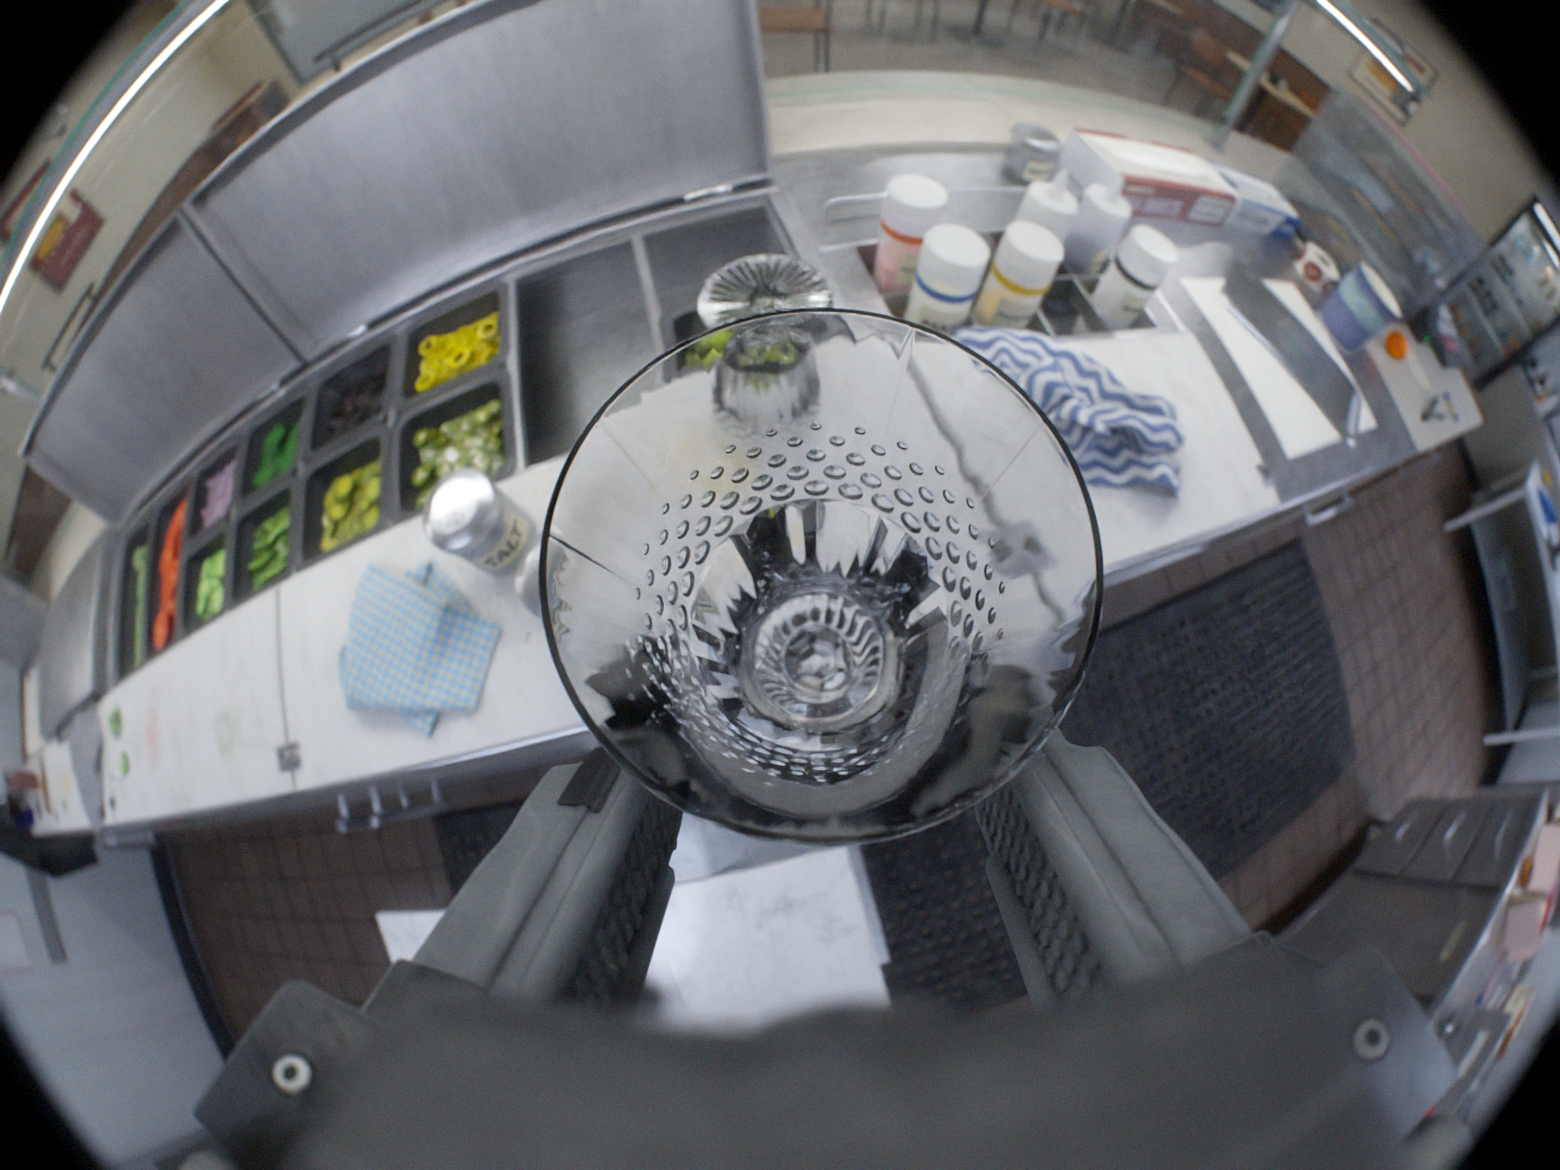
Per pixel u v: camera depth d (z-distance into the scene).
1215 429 0.471
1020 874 0.074
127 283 0.247
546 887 0.055
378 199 0.421
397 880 1.235
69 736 0.392
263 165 0.281
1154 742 1.268
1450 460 1.455
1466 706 1.158
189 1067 0.635
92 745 0.407
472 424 0.554
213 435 0.547
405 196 0.438
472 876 0.055
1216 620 1.319
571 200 0.544
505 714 0.429
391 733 0.427
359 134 0.329
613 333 0.693
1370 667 1.260
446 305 0.569
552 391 0.676
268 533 0.549
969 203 0.564
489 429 0.552
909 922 1.200
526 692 0.433
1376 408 0.503
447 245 0.530
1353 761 1.183
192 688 0.441
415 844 1.260
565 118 0.435
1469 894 0.405
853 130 0.586
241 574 0.523
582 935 0.051
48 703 0.404
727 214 0.585
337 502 0.547
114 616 0.495
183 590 0.505
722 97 0.466
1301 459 0.480
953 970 1.165
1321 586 1.337
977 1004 1.128
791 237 0.551
